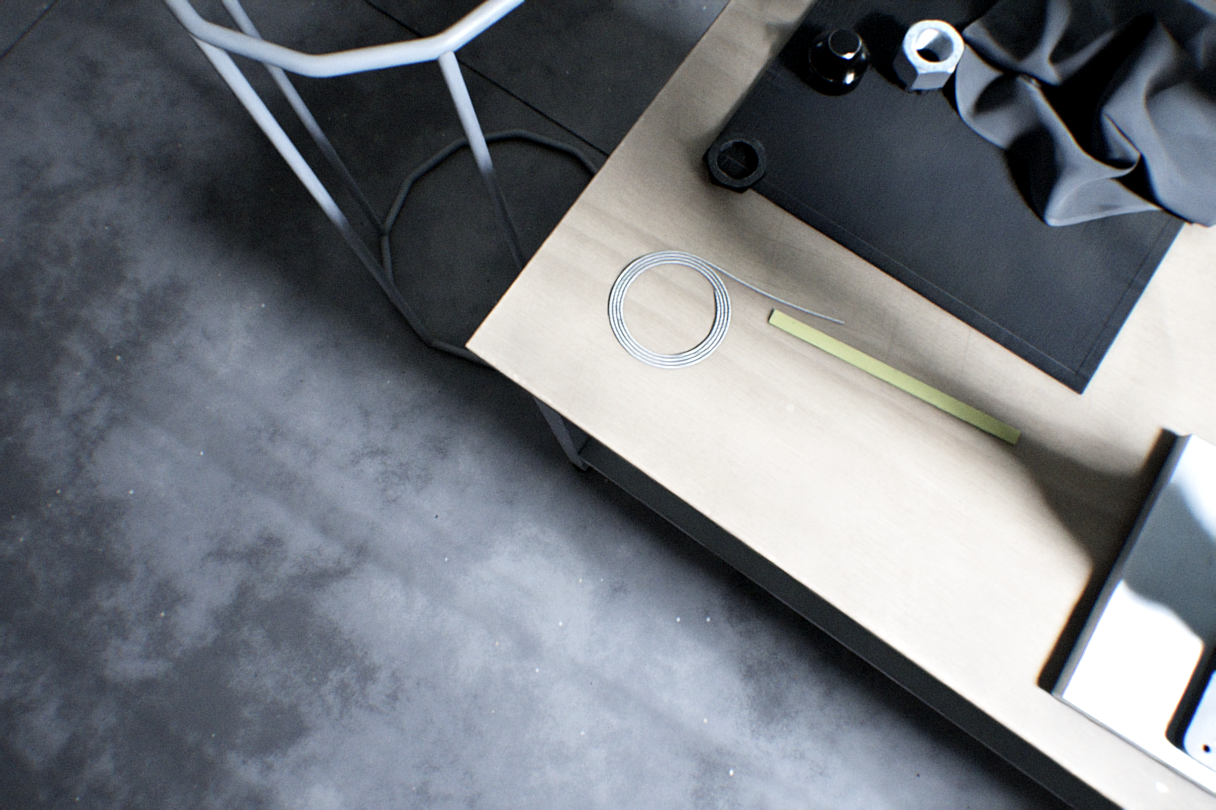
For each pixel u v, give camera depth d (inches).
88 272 55.98
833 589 22.16
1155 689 20.85
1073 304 23.61
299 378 54.02
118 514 52.28
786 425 23.18
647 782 48.17
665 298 24.08
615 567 50.93
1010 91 24.30
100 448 53.26
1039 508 22.53
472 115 26.91
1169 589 21.38
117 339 54.87
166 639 50.52
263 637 50.43
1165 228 24.06
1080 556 22.22
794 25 25.99
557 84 58.42
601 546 51.23
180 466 52.89
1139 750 21.13
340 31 59.73
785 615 50.09
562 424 34.20
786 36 25.91
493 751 48.72
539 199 56.49
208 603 50.95
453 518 51.80
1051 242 24.04
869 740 48.43
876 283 24.05
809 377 23.47
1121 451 22.82
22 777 48.93
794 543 22.45
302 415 53.47
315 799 48.34
